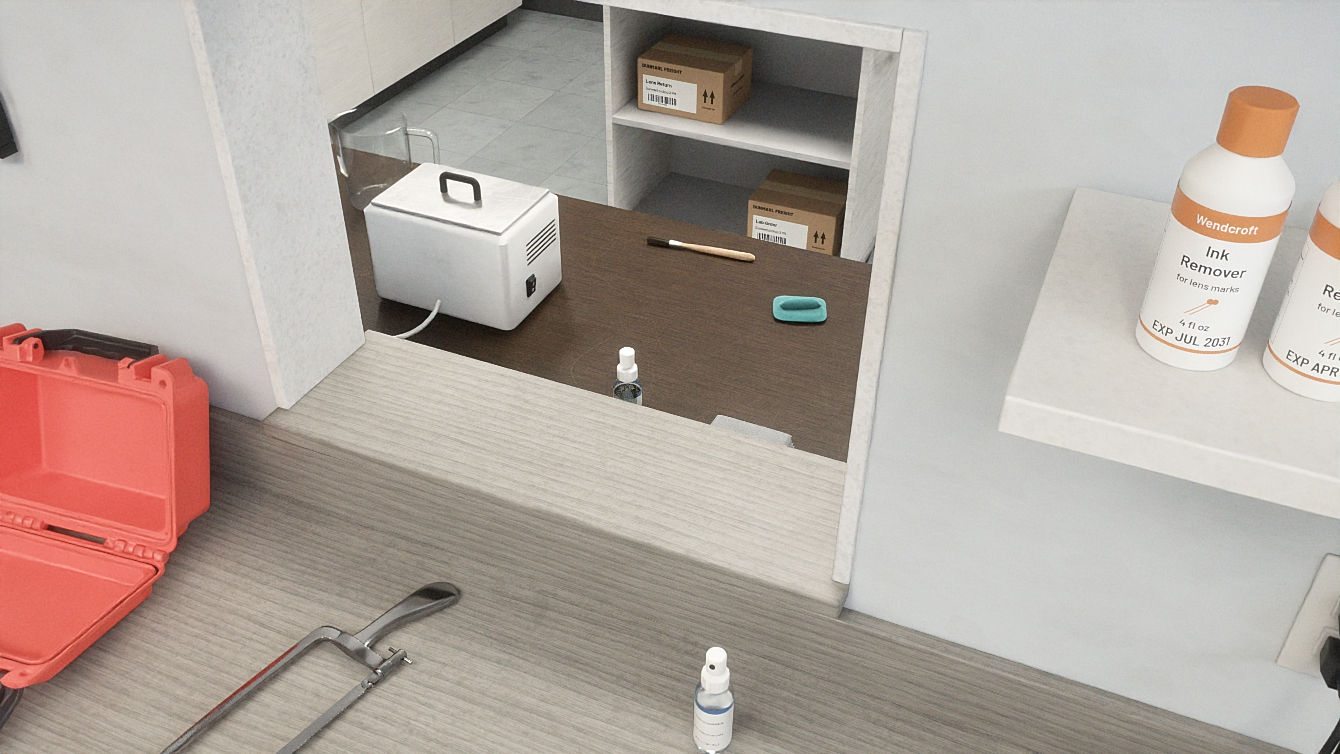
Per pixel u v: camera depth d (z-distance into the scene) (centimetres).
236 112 101.3
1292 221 69.5
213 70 97.7
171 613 110.9
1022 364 57.6
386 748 99.2
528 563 113.8
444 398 120.3
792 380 143.8
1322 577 81.2
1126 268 65.1
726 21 76.5
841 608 99.6
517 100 433.1
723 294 159.4
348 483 118.6
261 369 117.4
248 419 121.9
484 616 111.1
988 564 93.2
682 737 100.4
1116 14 67.2
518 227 145.4
